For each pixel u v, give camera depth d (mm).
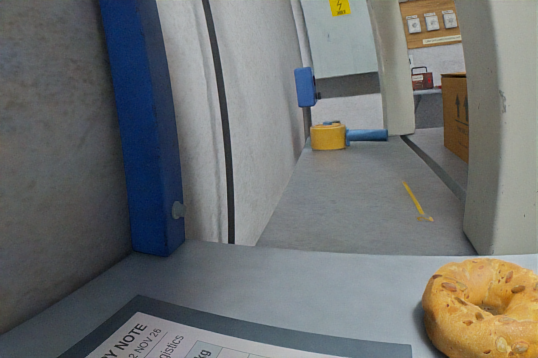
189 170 412
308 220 355
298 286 173
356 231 282
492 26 106
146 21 266
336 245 273
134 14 263
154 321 179
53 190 252
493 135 122
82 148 276
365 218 301
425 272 120
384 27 607
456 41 1016
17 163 232
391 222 265
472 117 161
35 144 243
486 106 132
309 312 144
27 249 232
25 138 238
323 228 320
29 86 243
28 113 241
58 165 257
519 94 92
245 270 215
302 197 437
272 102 863
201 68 466
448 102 381
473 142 161
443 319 70
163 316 184
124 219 310
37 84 248
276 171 857
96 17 302
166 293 215
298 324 139
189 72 433
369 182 401
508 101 102
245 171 603
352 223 303
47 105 253
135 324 180
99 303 221
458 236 173
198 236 429
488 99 128
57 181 255
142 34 261
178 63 411
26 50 243
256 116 695
